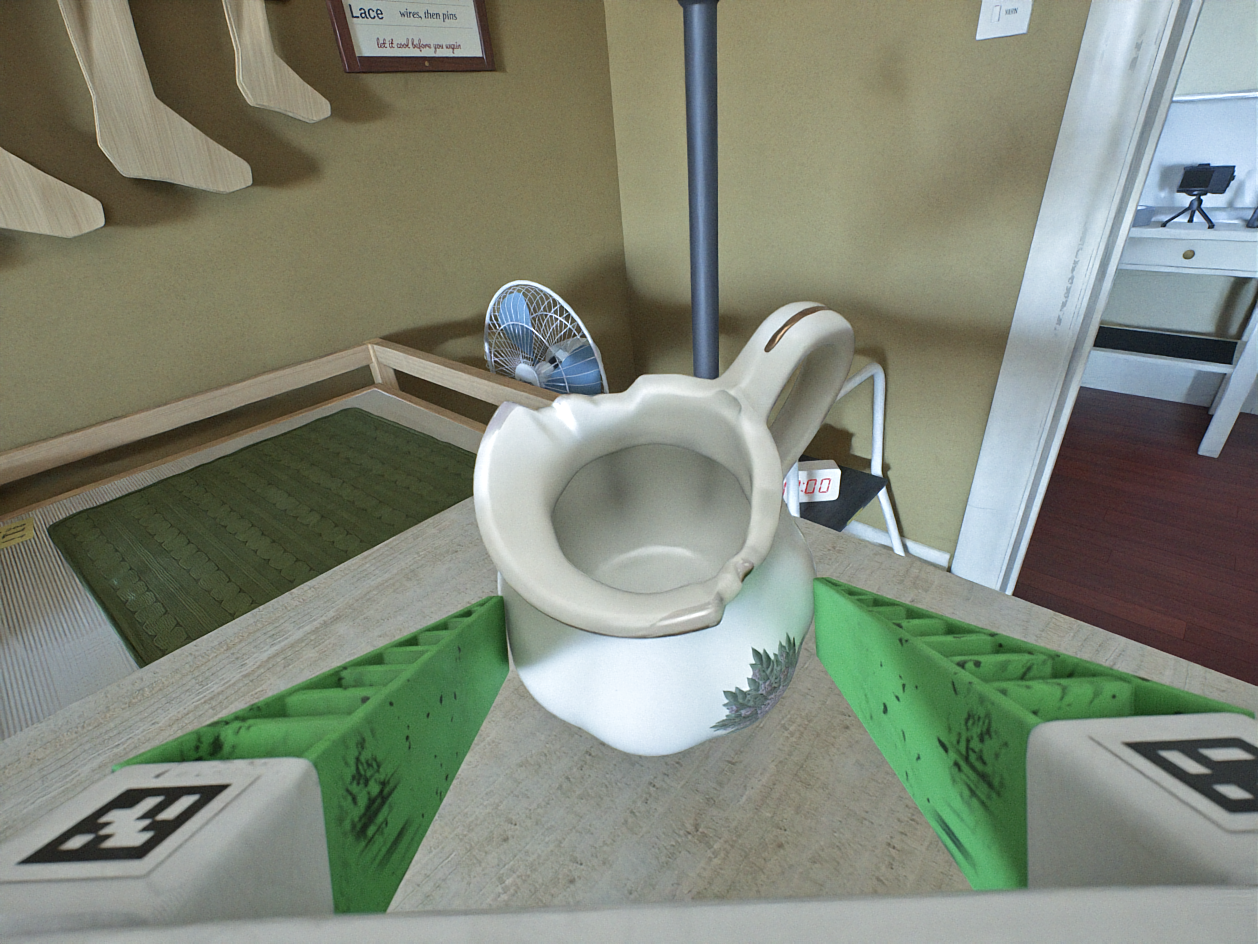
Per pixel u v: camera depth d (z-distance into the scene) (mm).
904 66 1076
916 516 1443
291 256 1095
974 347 1197
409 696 93
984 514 1313
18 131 812
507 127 1330
